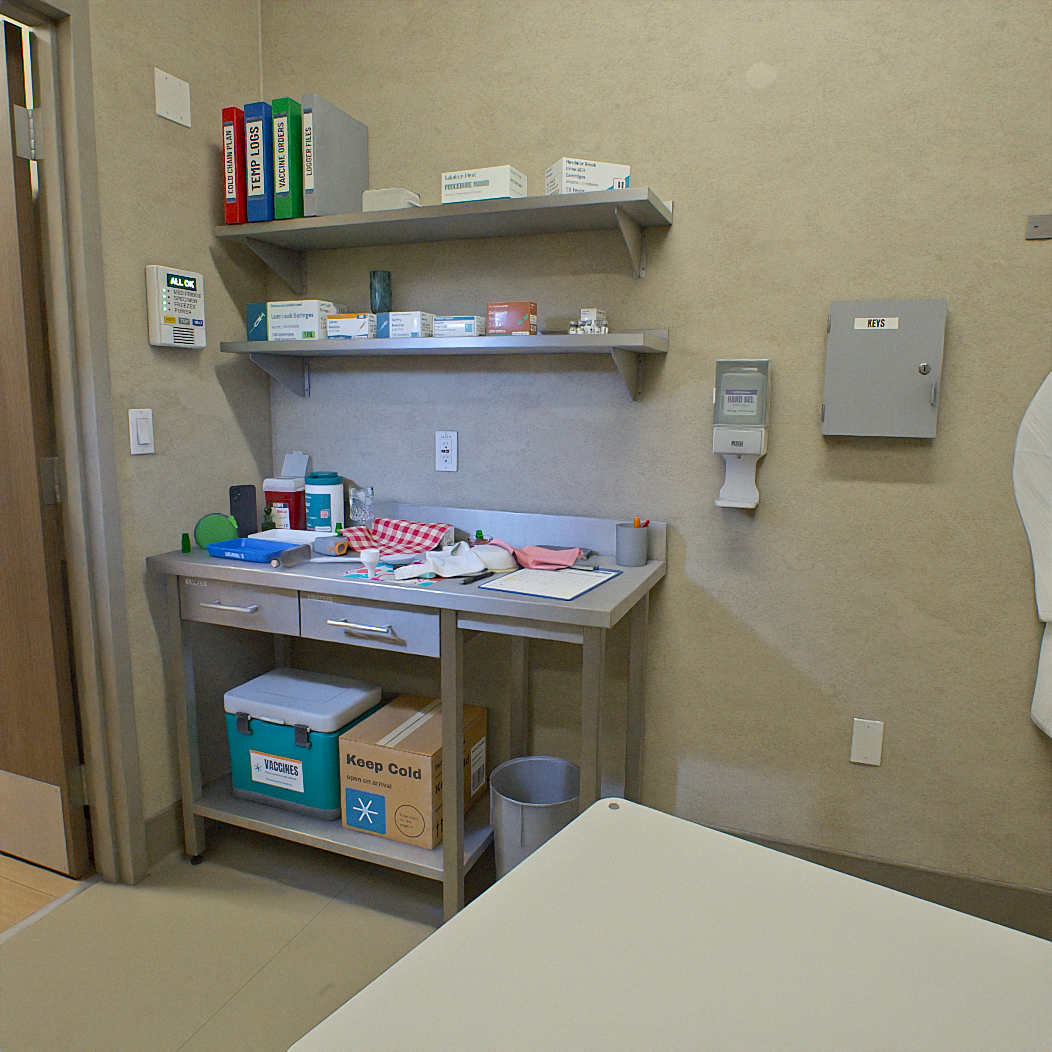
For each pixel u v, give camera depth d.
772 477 1.914
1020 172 1.632
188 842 2.131
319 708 2.016
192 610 2.000
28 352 1.831
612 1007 0.537
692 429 1.969
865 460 1.830
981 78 1.632
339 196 2.052
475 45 2.031
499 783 1.987
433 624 1.736
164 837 2.142
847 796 1.957
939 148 1.681
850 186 1.757
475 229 1.989
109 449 1.886
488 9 2.004
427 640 1.748
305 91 2.237
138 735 2.041
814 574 1.910
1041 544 1.707
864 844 1.958
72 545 1.936
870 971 0.572
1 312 1.841
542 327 2.076
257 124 1.988
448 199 1.899
